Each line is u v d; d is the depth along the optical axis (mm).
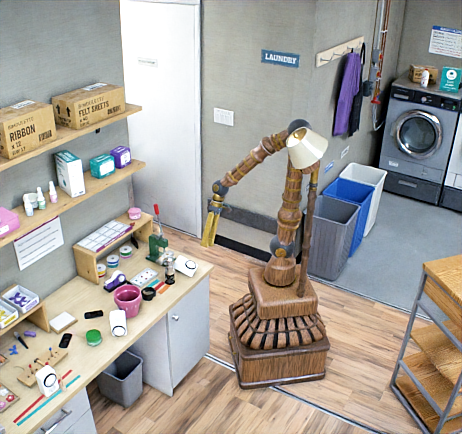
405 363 2931
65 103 2196
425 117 4822
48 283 2585
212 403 2971
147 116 4303
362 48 4013
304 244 2653
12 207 2239
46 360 2173
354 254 4405
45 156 2331
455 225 4884
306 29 3216
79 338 2336
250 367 2985
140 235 3079
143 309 2539
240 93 3706
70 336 2335
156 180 4581
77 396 2138
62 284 2683
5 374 2108
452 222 4935
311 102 3500
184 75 3907
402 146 5087
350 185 4423
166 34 3825
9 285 2346
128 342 2331
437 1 4954
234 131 3884
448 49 5112
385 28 4687
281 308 2816
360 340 3466
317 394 3043
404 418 2870
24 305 2205
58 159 2323
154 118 4270
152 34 3896
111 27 2448
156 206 2778
